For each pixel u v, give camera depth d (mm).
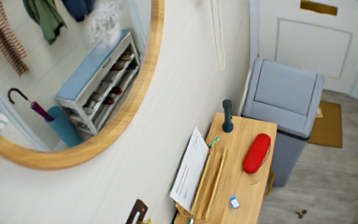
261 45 1879
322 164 1500
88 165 341
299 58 1810
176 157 695
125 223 465
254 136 874
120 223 450
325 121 1718
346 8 1286
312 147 1608
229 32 1098
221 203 736
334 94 1868
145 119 488
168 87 565
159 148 574
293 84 996
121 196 442
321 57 1701
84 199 338
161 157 594
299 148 1083
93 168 353
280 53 1858
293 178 1496
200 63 757
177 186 650
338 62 1652
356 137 1550
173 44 550
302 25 1576
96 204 369
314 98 953
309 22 1529
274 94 1045
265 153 788
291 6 1501
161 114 554
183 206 677
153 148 544
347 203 1253
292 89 1001
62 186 291
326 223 1218
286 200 1408
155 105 519
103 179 381
